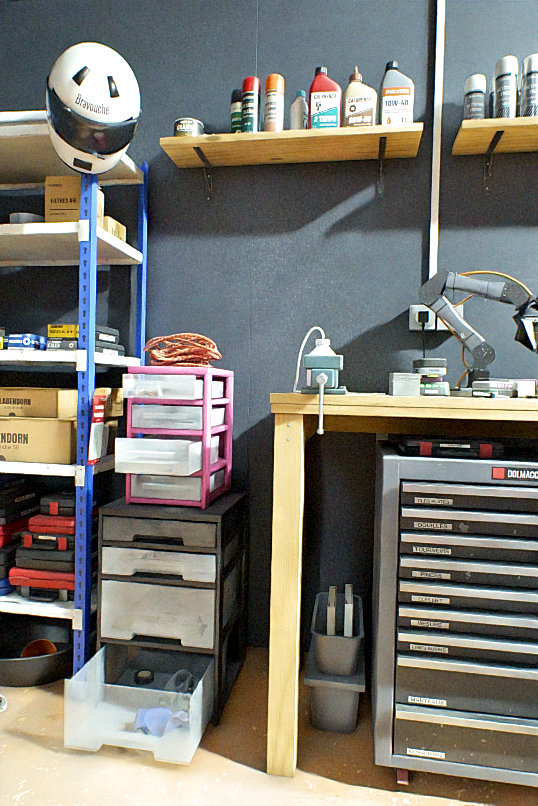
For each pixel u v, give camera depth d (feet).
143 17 6.782
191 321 6.753
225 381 6.270
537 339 5.267
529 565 4.037
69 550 5.675
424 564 4.093
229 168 6.635
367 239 6.374
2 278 7.178
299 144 5.999
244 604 6.214
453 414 4.147
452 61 6.176
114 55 4.791
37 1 7.018
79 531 5.426
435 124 6.174
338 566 6.505
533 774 4.071
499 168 6.114
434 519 4.154
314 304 6.493
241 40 6.580
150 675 5.659
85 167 5.024
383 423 6.159
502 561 4.108
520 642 4.030
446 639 4.077
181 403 5.268
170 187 6.766
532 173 6.057
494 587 4.092
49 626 6.719
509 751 4.095
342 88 6.389
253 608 6.691
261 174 6.570
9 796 4.180
